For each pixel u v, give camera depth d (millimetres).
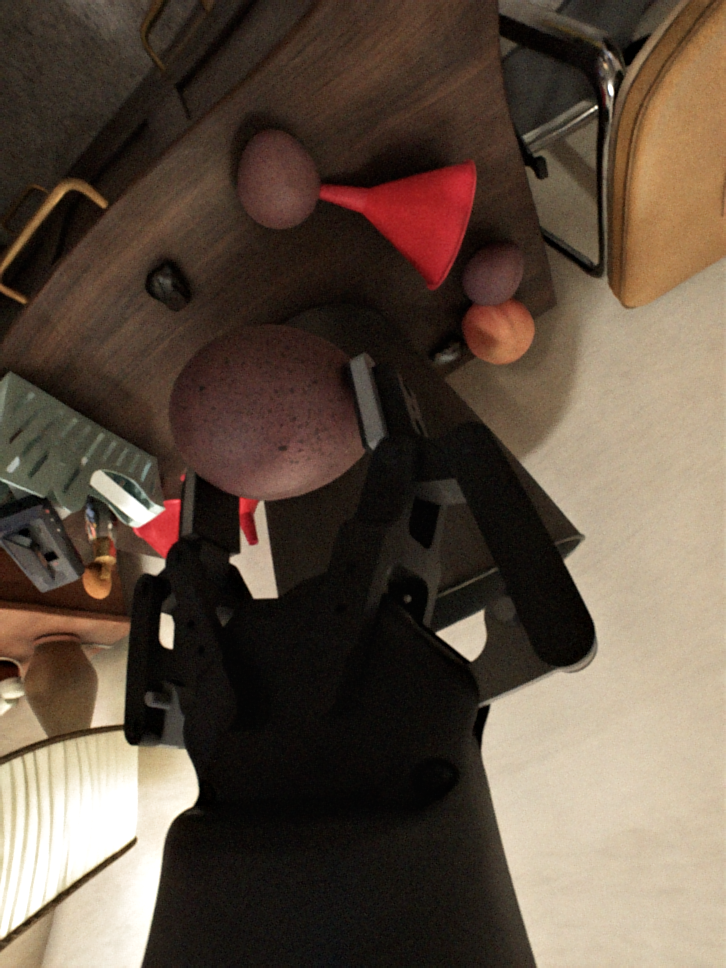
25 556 296
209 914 52
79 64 514
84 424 401
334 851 53
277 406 123
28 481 295
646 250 388
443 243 297
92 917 707
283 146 240
